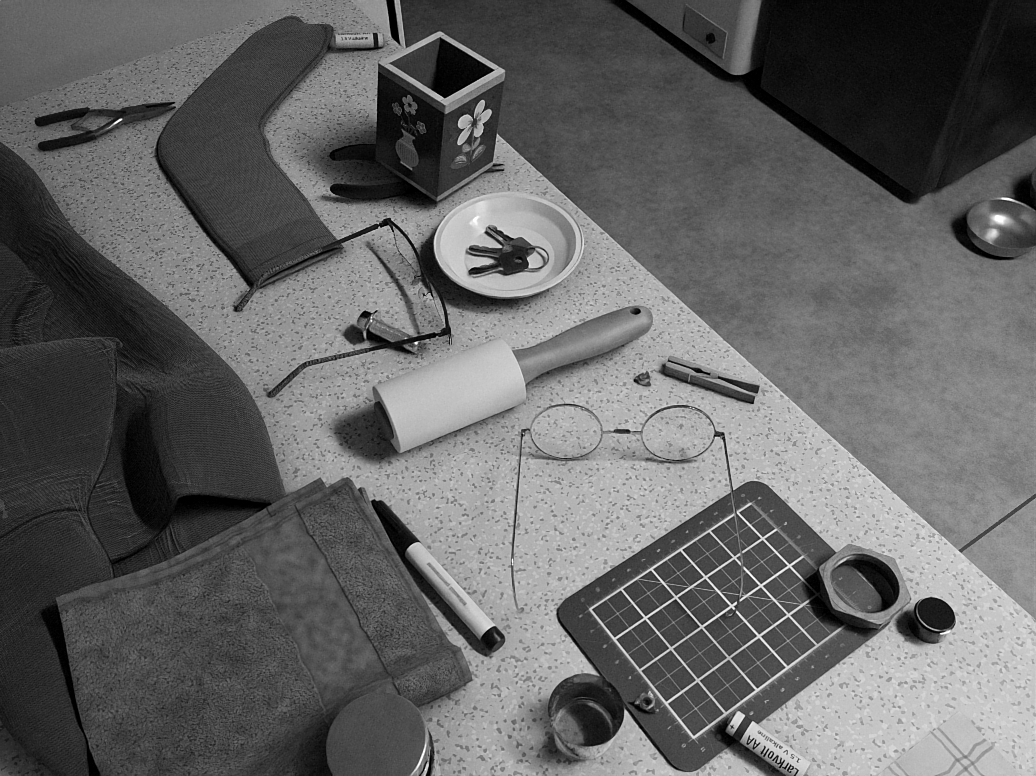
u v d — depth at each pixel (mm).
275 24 1087
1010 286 2082
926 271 2114
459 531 705
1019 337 1997
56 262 828
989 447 1836
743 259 2146
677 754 605
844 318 2036
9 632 615
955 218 2211
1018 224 2169
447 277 859
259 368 800
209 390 716
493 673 640
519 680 637
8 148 909
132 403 735
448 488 727
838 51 2188
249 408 729
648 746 611
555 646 651
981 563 1692
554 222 880
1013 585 1666
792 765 588
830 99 2270
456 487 728
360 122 993
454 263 856
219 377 730
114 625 621
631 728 617
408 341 777
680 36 2574
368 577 666
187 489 677
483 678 639
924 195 2259
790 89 2360
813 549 689
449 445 751
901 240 2172
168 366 747
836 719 619
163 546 696
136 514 706
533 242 879
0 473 677
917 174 2162
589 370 793
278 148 970
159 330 764
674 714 620
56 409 715
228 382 731
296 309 839
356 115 1000
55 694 598
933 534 697
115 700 609
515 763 606
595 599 668
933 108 2051
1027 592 1658
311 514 694
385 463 742
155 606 648
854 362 1965
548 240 878
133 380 747
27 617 616
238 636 642
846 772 600
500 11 2750
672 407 703
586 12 2740
